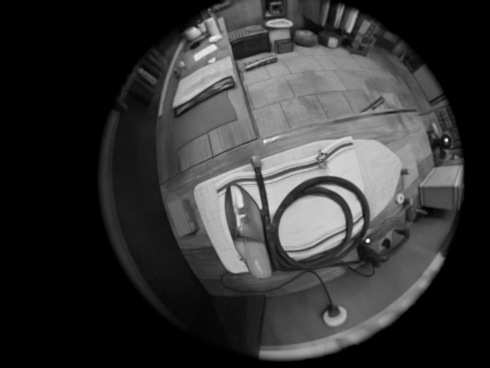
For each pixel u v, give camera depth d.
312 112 1.259
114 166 0.148
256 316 0.238
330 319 0.167
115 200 0.137
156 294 0.127
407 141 0.378
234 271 0.292
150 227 0.264
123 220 0.152
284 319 0.230
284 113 1.262
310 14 0.622
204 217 0.299
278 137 0.377
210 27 0.295
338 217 0.297
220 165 0.375
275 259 0.253
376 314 0.120
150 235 0.249
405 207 0.367
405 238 0.238
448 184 0.177
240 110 0.382
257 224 0.250
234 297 0.347
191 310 0.204
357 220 0.294
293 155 0.304
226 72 0.362
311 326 0.177
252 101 1.266
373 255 0.266
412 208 0.332
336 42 1.136
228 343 0.101
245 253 0.254
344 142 0.303
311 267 0.278
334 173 0.301
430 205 0.288
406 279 0.161
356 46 1.076
